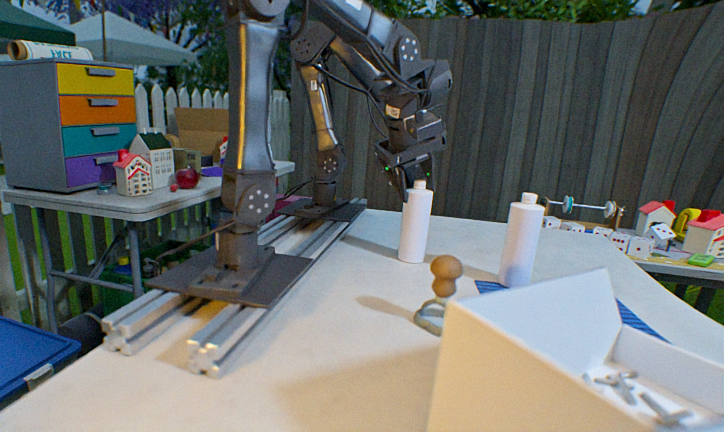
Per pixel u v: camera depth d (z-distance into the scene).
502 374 0.287
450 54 3.265
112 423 0.379
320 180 0.987
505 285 0.708
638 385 0.444
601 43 2.895
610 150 3.061
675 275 1.133
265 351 0.502
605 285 0.436
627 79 2.899
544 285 0.384
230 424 0.386
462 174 3.475
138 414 0.393
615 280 0.756
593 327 0.448
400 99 0.679
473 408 0.315
